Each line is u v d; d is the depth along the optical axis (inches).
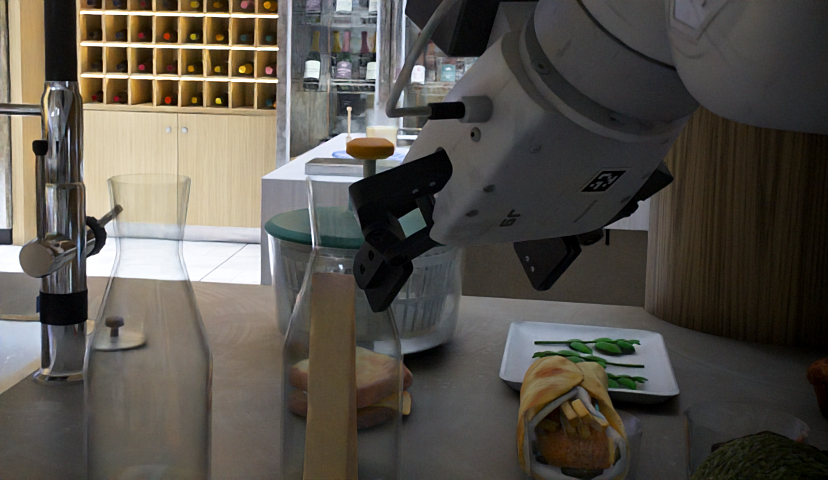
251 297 60.82
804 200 53.28
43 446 39.46
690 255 56.42
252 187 258.81
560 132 18.15
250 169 258.37
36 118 259.86
